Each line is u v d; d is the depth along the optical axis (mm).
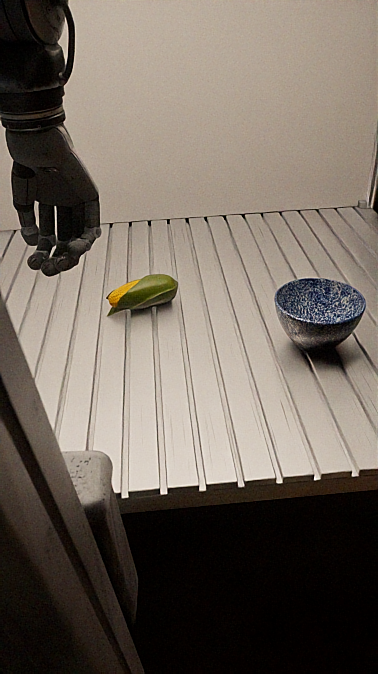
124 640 344
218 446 744
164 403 822
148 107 1268
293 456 724
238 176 1380
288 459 720
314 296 958
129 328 1021
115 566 320
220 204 1419
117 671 315
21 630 232
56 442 201
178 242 1306
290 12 1182
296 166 1378
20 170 527
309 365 903
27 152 501
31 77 453
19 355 163
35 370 907
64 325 1016
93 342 966
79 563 238
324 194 1428
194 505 727
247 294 1086
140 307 1028
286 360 900
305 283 951
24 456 176
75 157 518
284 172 1385
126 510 721
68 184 542
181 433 768
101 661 271
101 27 1168
